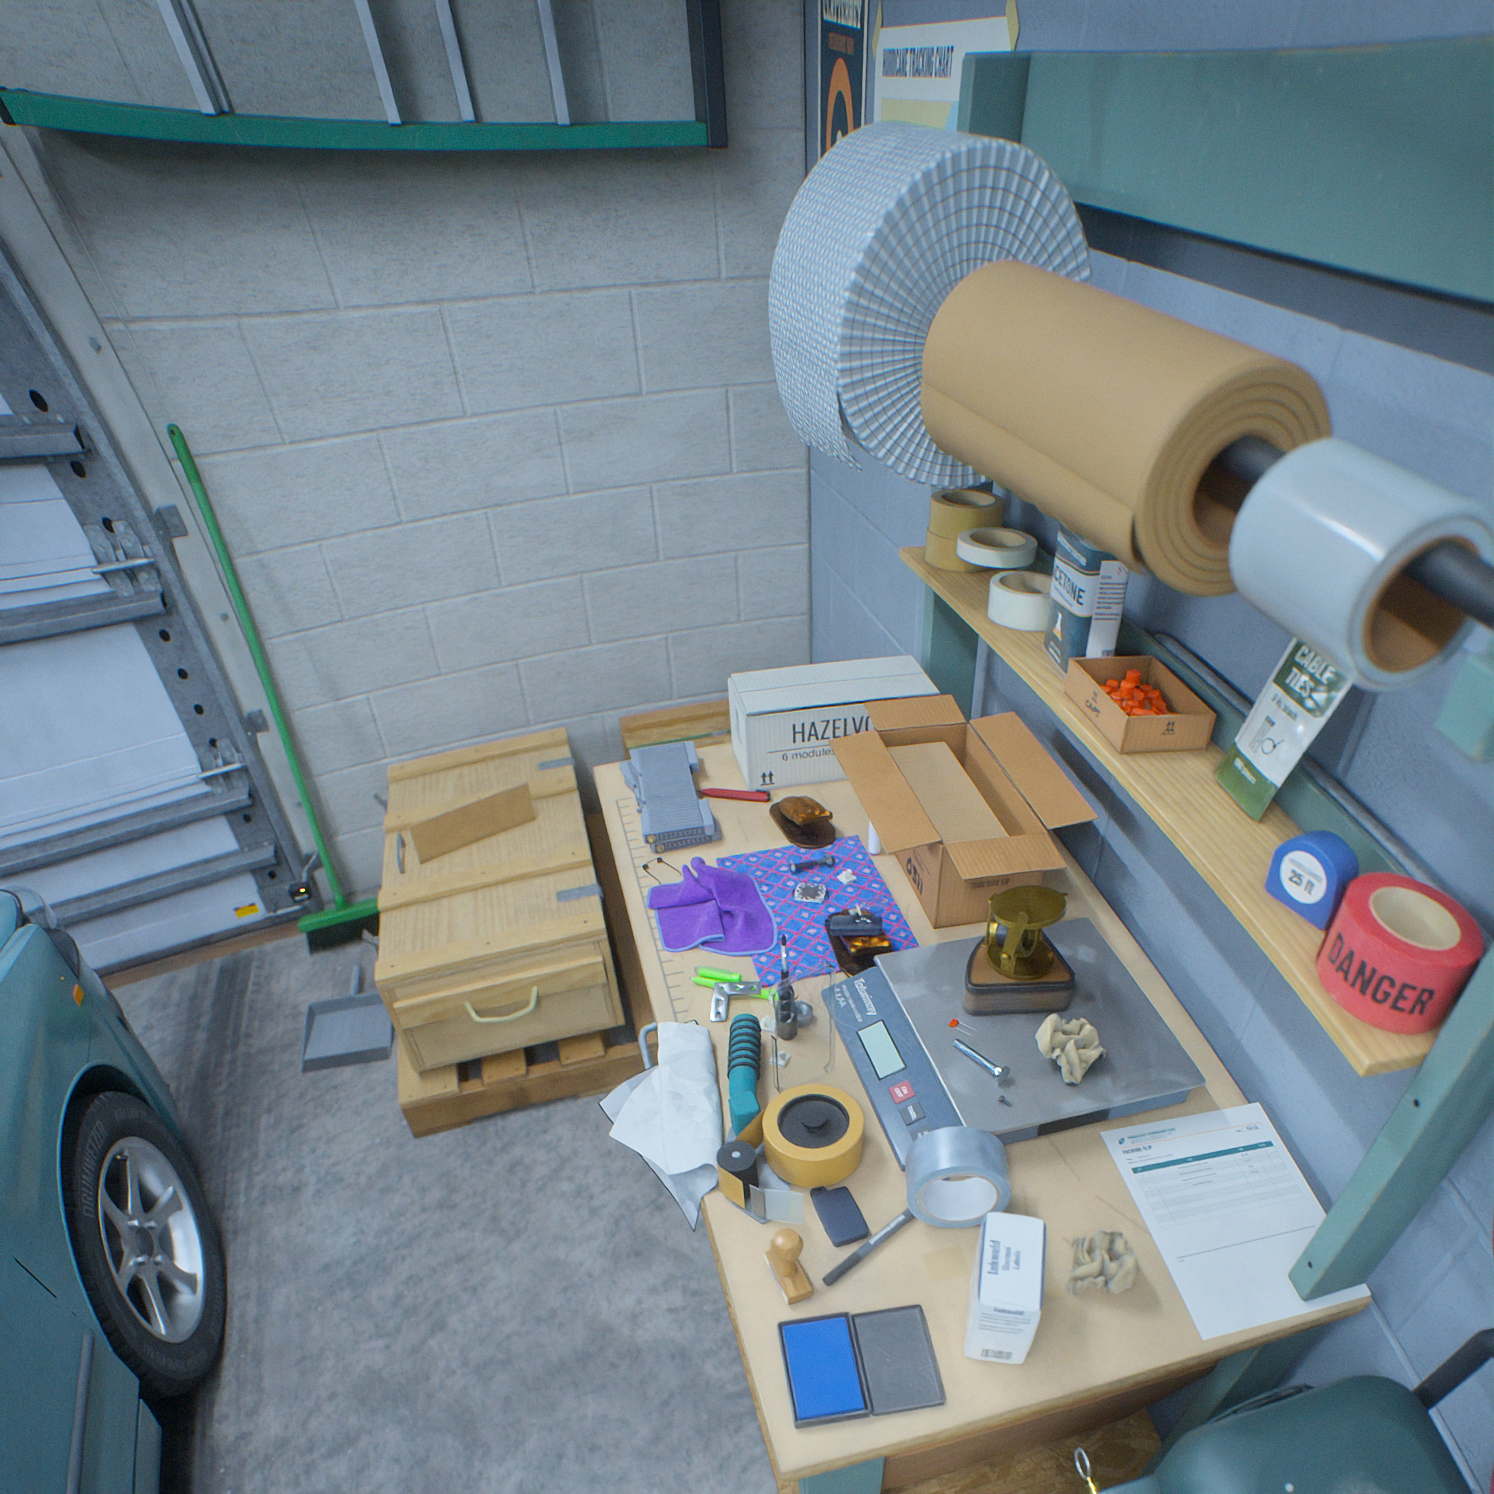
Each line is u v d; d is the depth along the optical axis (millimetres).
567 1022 2178
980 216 806
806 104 1634
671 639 2466
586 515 2129
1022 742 1357
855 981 1226
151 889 2445
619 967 2577
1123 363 607
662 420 1992
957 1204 1069
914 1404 957
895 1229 1059
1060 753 1450
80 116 1396
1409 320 667
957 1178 1107
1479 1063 714
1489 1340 748
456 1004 2023
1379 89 614
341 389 1771
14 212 1501
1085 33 929
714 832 1435
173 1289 1881
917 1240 1063
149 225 1546
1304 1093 1109
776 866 1415
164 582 1903
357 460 1881
